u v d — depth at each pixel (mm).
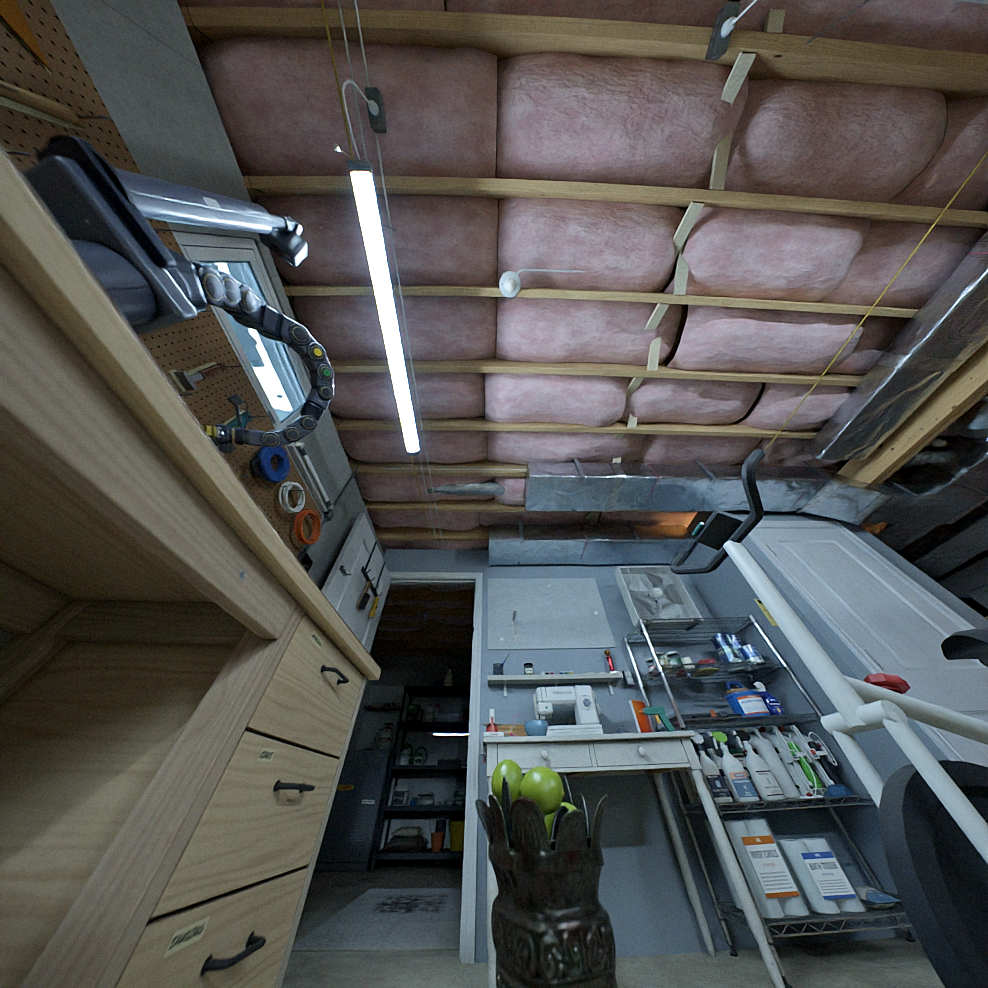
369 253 1070
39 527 475
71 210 340
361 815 2997
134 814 391
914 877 334
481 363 1790
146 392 325
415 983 1027
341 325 1631
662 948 1189
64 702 521
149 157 802
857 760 462
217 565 454
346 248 1413
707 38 956
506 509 2562
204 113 956
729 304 1515
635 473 2103
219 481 423
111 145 701
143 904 340
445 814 3314
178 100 871
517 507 2573
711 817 1169
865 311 1532
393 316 1224
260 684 540
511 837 420
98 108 672
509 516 2733
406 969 1116
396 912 1693
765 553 2043
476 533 2870
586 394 1864
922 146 1169
